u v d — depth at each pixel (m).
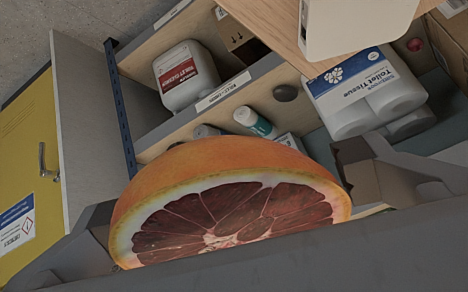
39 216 0.997
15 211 1.082
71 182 0.923
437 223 0.064
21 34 1.205
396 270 0.059
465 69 0.728
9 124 1.273
